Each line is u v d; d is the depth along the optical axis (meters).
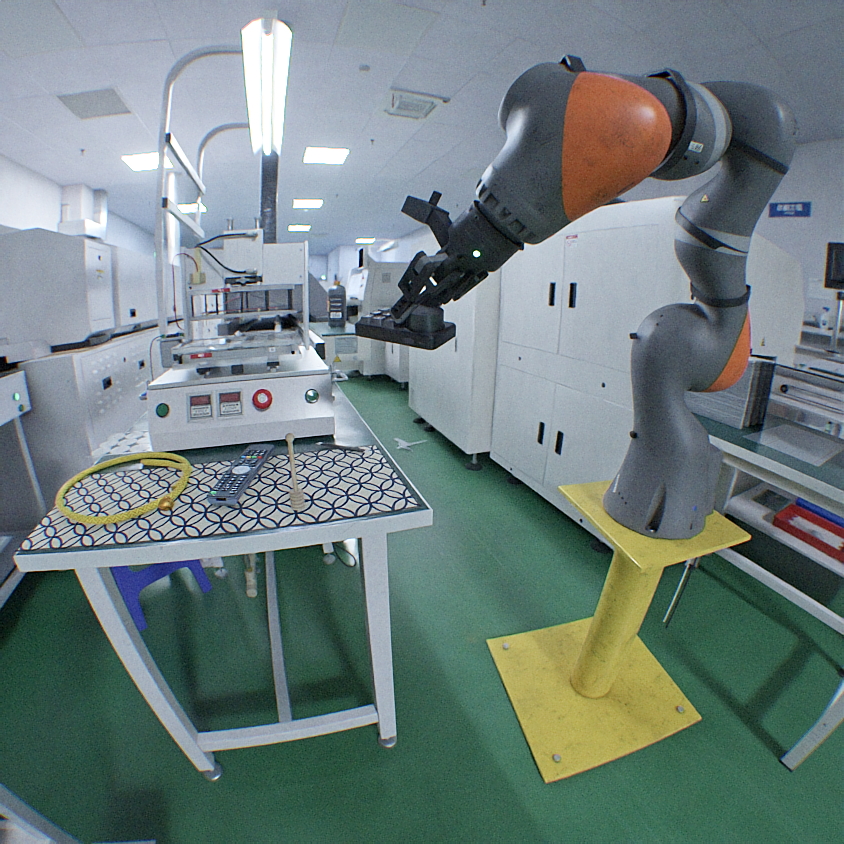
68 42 1.365
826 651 0.875
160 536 0.431
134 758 0.635
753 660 0.936
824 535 1.146
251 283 0.957
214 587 1.327
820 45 1.190
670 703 0.848
